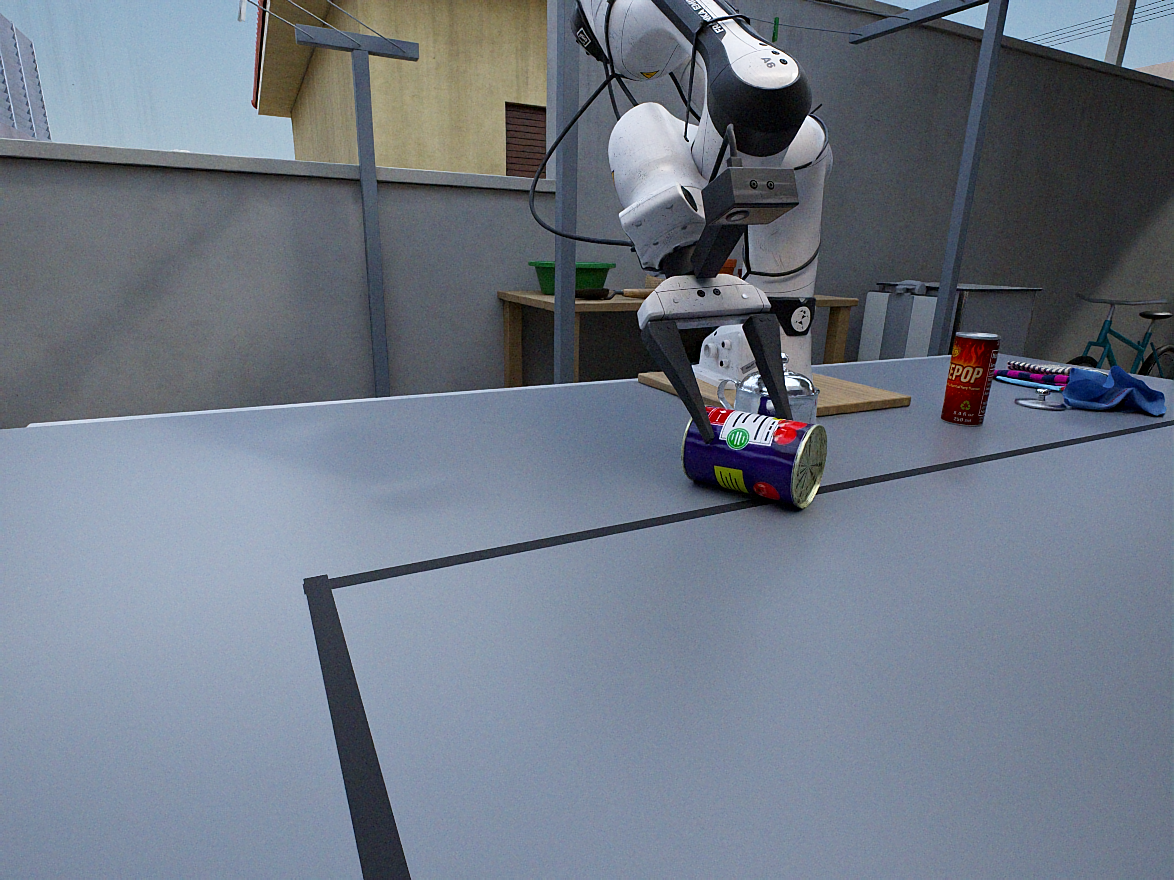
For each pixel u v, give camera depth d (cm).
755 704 33.1
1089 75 327.1
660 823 26.1
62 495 57.2
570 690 33.8
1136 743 31.1
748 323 65.8
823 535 53.2
